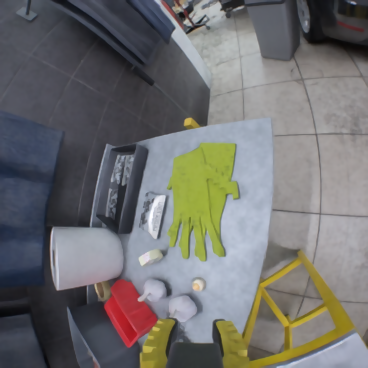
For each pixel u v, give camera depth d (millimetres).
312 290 581
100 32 373
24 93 275
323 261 600
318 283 313
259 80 1121
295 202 806
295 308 602
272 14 606
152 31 509
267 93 1057
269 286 760
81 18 291
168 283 280
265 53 1051
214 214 253
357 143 576
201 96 1282
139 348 277
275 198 895
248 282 191
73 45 364
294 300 628
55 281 256
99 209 484
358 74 535
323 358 88
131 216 389
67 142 433
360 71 518
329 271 555
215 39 1638
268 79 1066
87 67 442
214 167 273
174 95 940
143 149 405
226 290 207
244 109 1172
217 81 1432
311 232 698
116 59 544
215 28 1714
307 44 825
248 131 250
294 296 638
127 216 378
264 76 1094
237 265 210
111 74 541
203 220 260
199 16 2176
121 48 470
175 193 317
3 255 166
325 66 727
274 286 740
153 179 379
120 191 465
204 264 245
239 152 253
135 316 250
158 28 559
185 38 1020
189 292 246
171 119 928
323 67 740
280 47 865
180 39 958
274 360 158
